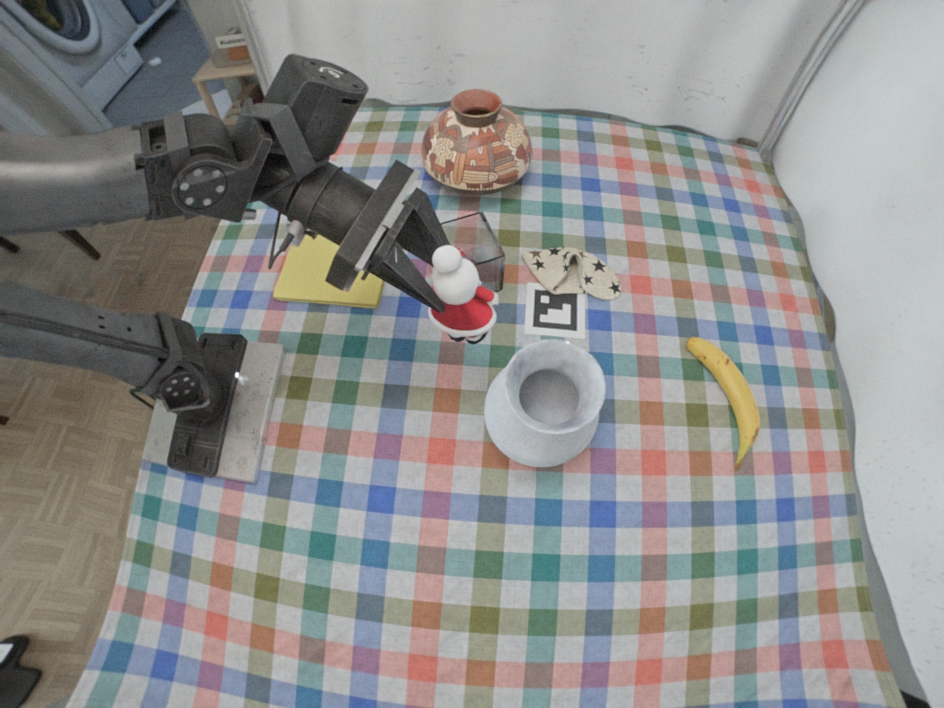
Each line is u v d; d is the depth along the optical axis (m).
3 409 1.319
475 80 0.779
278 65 0.736
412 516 0.519
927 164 0.437
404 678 0.440
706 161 0.773
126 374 0.387
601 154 0.765
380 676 0.439
